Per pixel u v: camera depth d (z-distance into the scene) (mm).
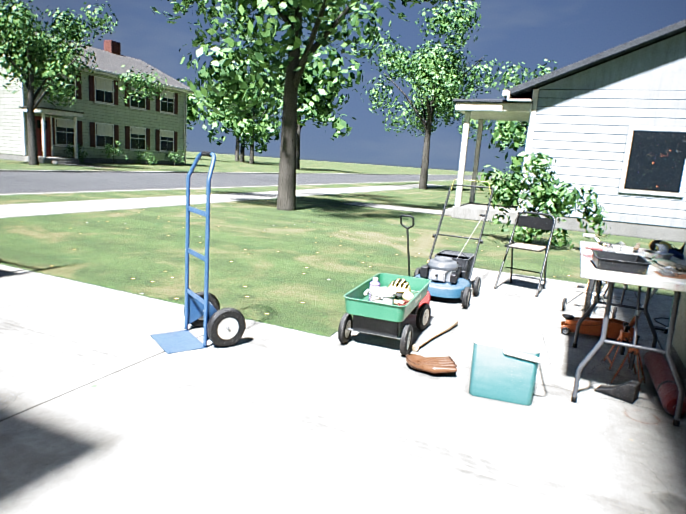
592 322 3870
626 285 3344
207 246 3050
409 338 3274
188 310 3424
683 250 3616
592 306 3535
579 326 3602
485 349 2693
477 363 2719
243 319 3222
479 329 2692
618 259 2775
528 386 2662
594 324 3866
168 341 3221
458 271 4867
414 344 3348
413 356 3149
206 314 3126
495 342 2671
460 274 4989
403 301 3539
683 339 3201
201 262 5568
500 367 2687
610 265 2541
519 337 2635
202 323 3516
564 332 3921
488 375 2712
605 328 2676
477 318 2865
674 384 2806
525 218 5462
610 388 2891
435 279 4625
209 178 2983
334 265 5893
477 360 2716
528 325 2790
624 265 2519
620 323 3905
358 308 3229
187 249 3334
